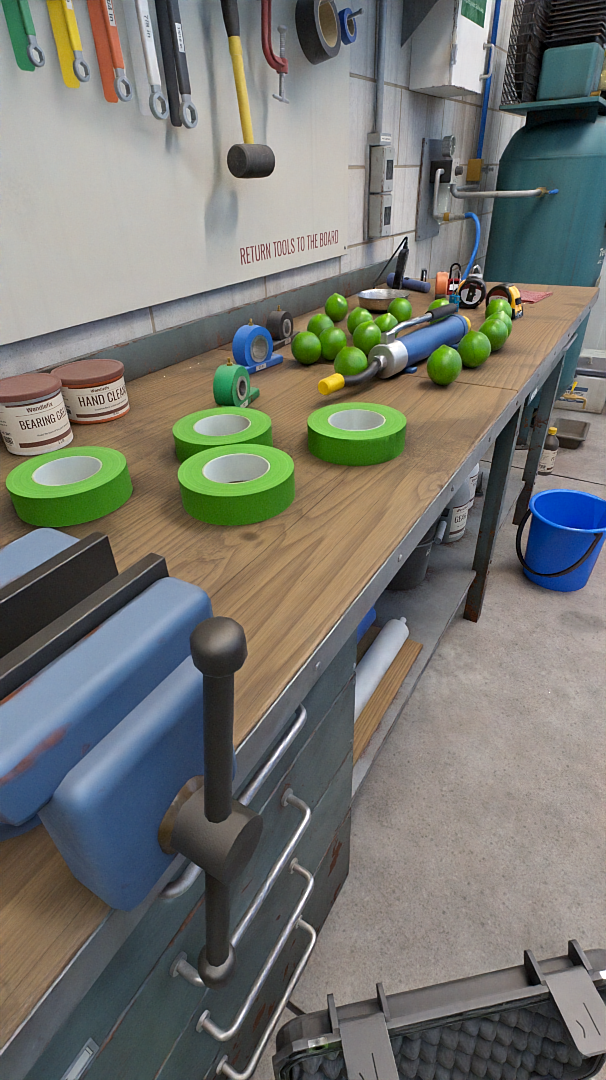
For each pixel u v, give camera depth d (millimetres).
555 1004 609
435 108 1918
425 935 1020
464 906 1058
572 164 2078
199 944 509
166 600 250
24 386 760
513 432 1351
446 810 1218
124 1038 432
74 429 856
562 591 1827
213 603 492
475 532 1790
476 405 883
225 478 681
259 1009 747
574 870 1105
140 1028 452
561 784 1260
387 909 1058
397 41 1585
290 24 1172
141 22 850
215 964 288
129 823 224
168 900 433
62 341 930
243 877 560
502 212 2317
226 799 237
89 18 810
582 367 3052
